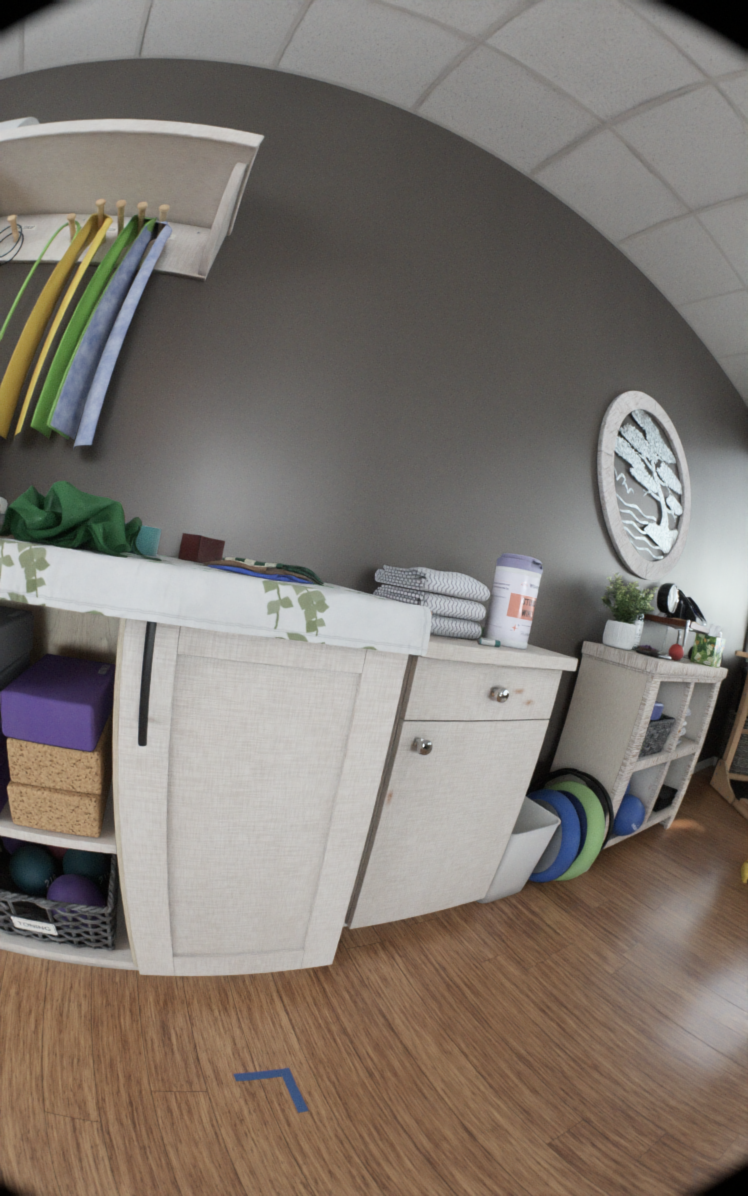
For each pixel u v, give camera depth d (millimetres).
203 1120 277
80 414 711
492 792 917
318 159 817
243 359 887
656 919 901
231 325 858
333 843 639
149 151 442
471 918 984
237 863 587
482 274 1096
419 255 1005
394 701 641
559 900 1064
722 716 2399
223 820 569
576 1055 455
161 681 504
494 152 1016
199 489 903
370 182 896
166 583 461
